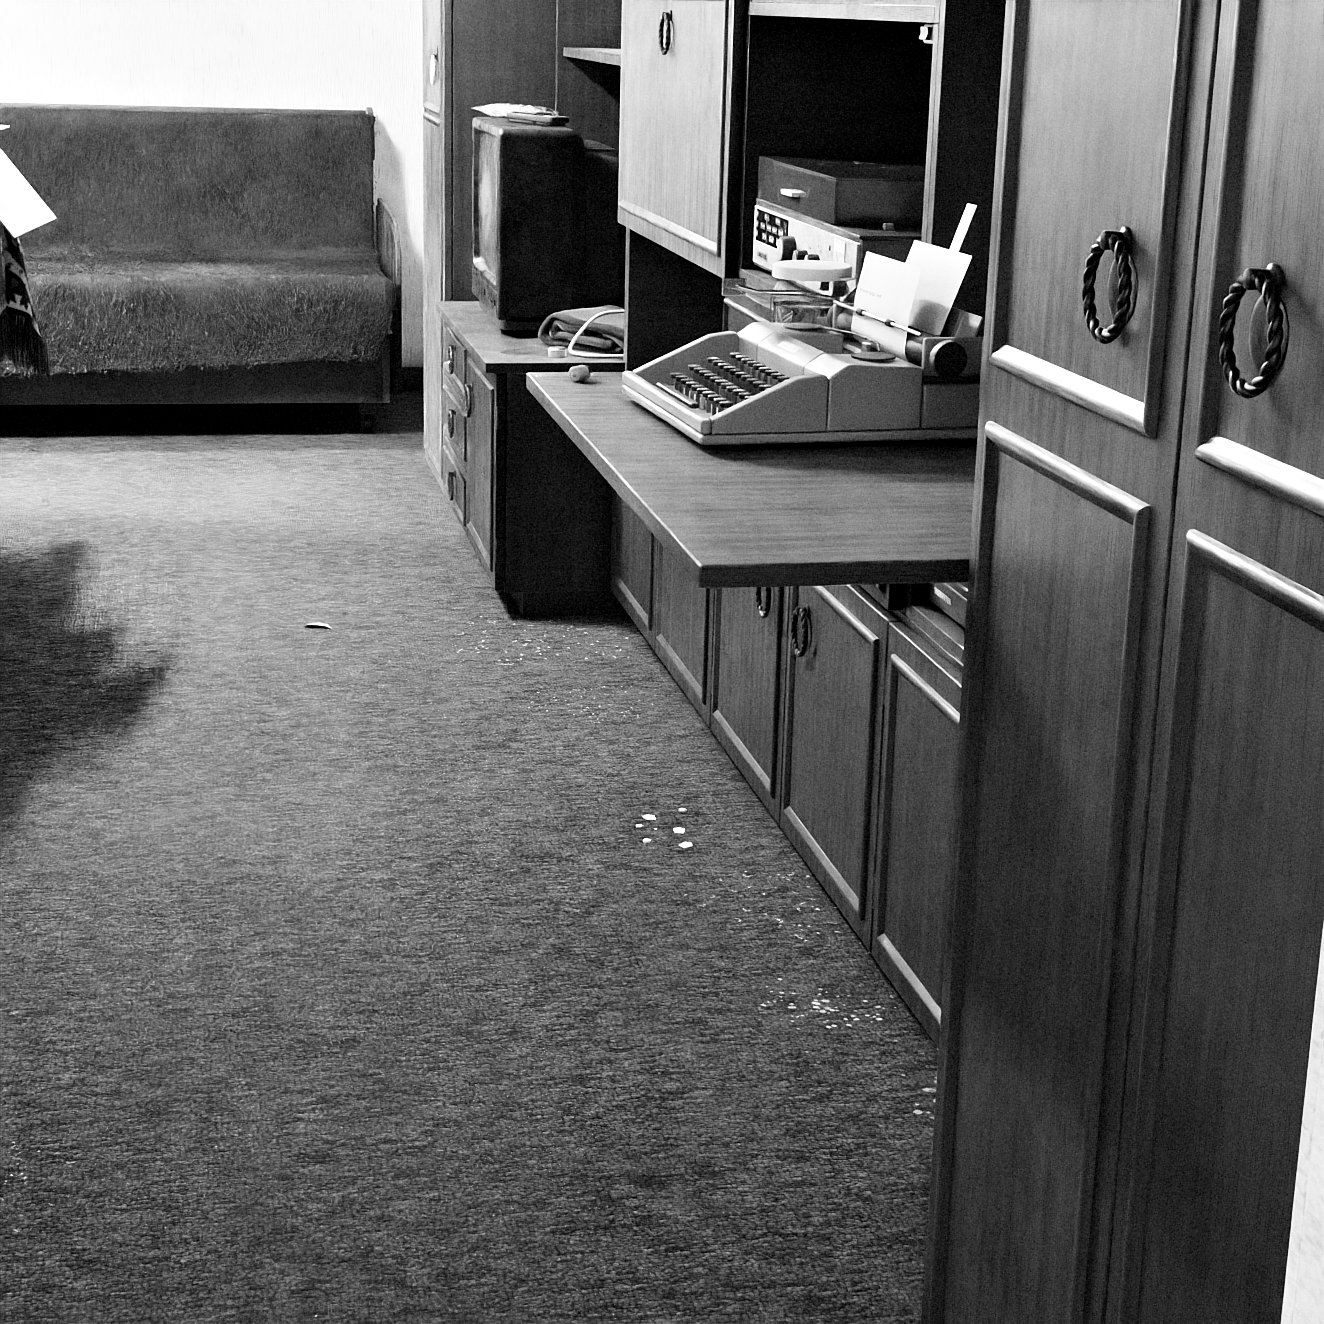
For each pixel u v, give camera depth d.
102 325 5.955
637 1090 2.539
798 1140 2.438
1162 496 1.359
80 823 3.305
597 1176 2.352
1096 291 1.449
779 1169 2.376
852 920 2.863
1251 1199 1.271
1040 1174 1.594
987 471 1.644
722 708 3.545
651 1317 2.104
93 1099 2.488
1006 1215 1.665
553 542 4.439
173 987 2.771
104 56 6.591
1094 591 1.466
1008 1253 1.663
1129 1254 1.430
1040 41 1.533
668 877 3.159
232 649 4.198
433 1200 2.297
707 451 2.095
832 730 2.928
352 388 6.184
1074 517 1.496
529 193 4.568
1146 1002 1.388
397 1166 2.362
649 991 2.794
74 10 6.543
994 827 1.665
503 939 2.936
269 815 3.357
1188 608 1.318
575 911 3.033
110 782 3.479
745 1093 2.539
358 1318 2.090
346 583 4.691
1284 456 1.206
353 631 4.338
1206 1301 1.333
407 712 3.856
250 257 6.460
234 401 6.132
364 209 6.640
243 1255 2.189
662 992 2.792
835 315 2.356
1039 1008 1.586
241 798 3.424
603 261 4.668
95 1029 2.654
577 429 2.190
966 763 1.705
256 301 6.013
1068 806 1.521
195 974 2.809
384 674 4.069
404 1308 2.108
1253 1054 1.263
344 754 3.635
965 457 2.099
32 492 5.451
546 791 3.489
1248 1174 1.274
